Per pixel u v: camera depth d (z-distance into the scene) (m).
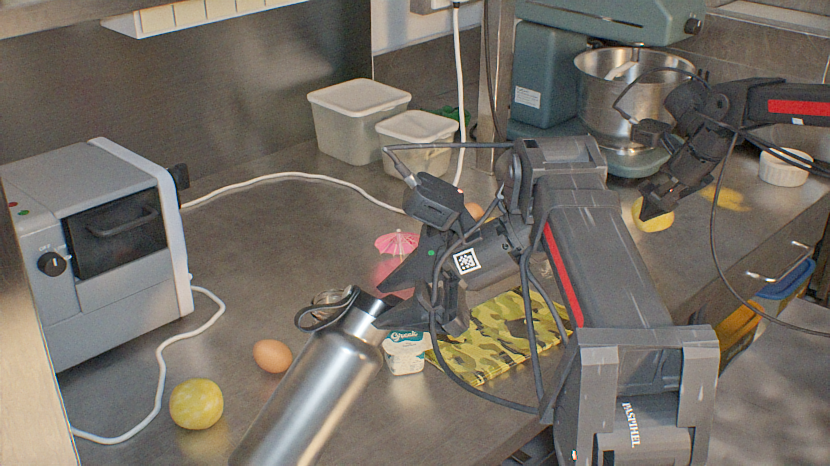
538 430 1.074
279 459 0.794
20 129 1.345
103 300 1.106
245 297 1.279
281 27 1.630
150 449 0.999
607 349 0.529
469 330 1.198
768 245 1.446
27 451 0.654
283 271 1.344
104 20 1.359
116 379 1.111
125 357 1.151
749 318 1.872
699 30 1.517
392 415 1.054
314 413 0.801
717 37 1.712
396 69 1.894
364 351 0.814
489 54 1.540
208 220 1.488
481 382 1.100
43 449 0.664
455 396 1.085
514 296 1.273
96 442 1.009
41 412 0.650
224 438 1.017
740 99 1.125
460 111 1.461
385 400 1.078
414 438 1.018
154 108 1.502
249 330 1.207
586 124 1.644
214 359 1.149
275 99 1.686
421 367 1.120
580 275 0.592
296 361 0.828
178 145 1.566
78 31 1.352
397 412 1.058
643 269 0.596
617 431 0.552
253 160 1.705
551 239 0.657
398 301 0.838
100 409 1.060
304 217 1.498
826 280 2.231
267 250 1.399
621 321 0.553
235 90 1.610
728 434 1.072
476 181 1.625
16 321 0.607
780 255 1.592
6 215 0.572
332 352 0.809
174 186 1.117
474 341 1.176
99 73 1.404
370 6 1.770
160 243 1.164
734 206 1.539
